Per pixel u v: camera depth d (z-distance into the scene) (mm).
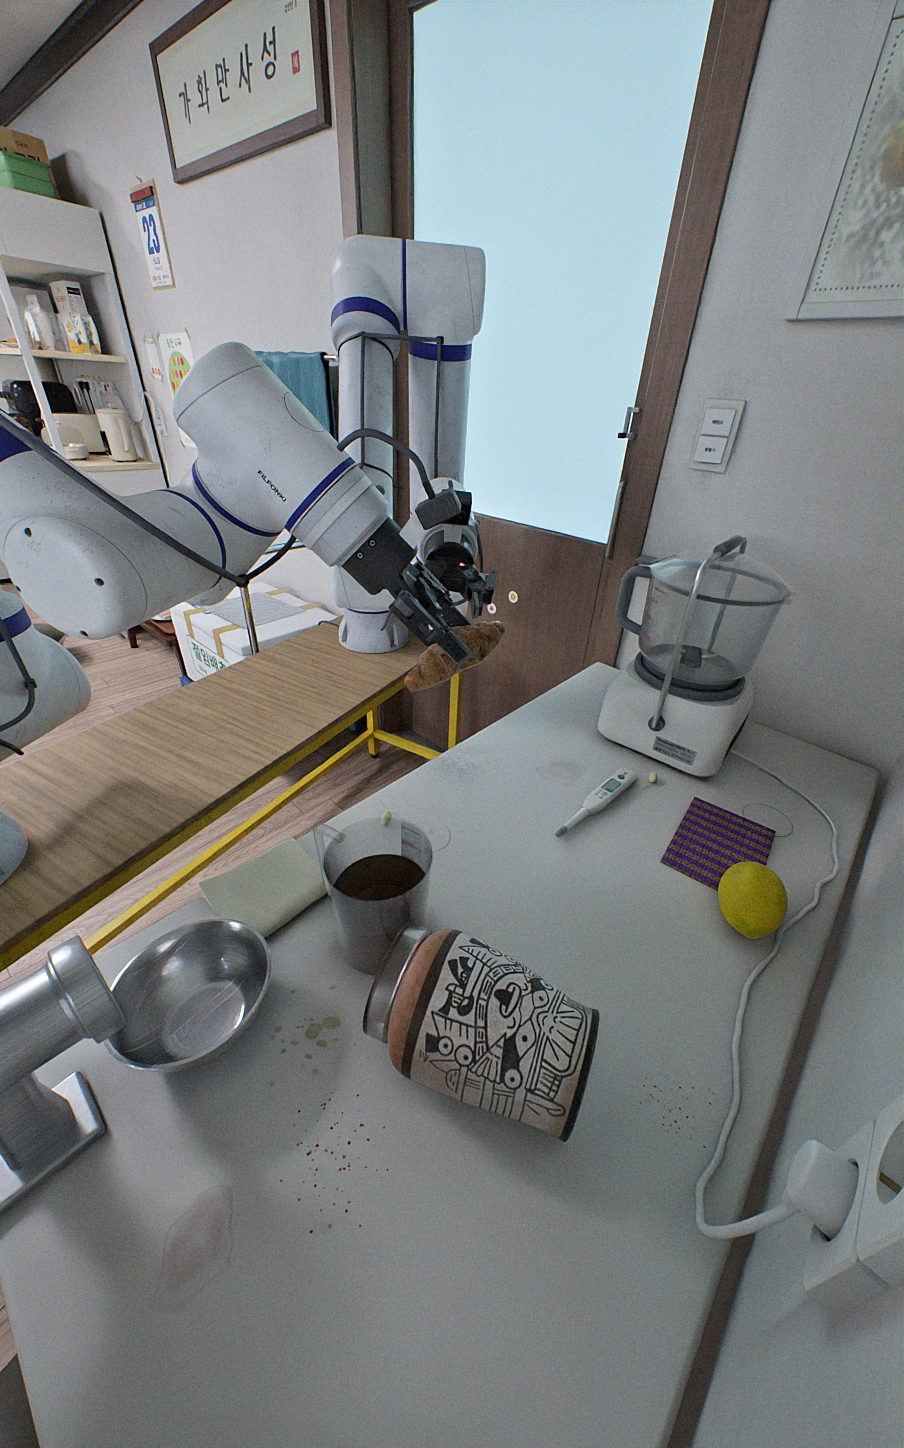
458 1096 409
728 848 734
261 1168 409
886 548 842
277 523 517
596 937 604
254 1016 469
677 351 926
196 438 468
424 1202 398
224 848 1438
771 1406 256
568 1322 351
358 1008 519
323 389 1511
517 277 1204
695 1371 374
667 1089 474
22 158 1908
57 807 849
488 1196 404
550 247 1132
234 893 618
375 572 528
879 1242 211
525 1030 405
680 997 549
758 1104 469
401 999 424
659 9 877
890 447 795
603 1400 324
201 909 604
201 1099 446
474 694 1831
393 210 1337
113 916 1373
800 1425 226
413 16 1144
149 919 1372
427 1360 334
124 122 1780
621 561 1145
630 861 708
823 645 954
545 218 1117
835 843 754
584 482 1280
